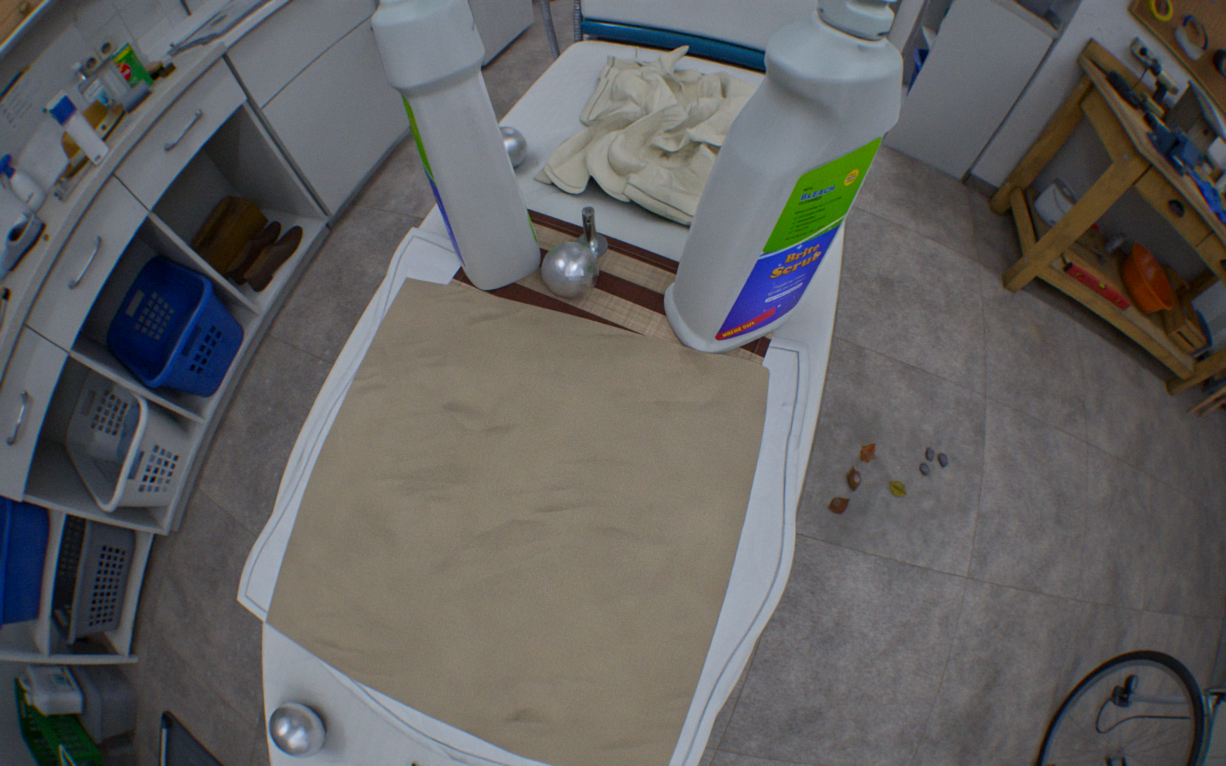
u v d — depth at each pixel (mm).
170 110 640
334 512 284
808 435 312
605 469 299
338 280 1416
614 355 329
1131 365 1297
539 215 381
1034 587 997
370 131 1423
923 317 1358
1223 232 516
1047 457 1159
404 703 237
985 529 1084
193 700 833
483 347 332
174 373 940
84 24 377
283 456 1178
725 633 261
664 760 227
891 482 1144
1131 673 779
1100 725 724
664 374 324
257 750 805
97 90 544
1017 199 1386
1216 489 1007
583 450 303
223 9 836
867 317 1353
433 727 233
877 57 131
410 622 260
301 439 309
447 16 156
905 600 1025
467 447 304
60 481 635
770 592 270
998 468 1155
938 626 987
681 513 287
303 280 1422
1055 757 723
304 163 1195
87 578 701
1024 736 793
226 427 1208
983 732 831
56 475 635
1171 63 499
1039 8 795
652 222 382
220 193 1302
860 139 164
